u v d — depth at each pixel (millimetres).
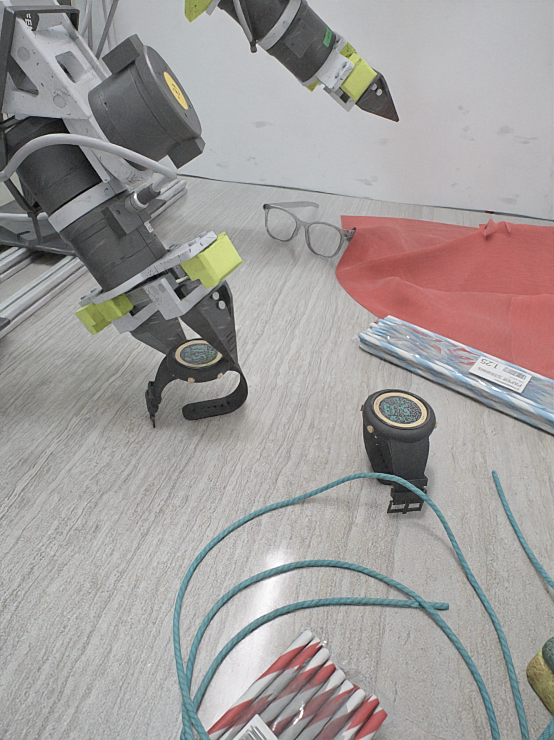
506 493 371
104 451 391
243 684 265
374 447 400
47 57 268
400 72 754
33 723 248
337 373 479
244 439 406
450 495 368
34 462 380
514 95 743
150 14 805
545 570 323
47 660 271
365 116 802
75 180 319
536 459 399
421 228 770
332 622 292
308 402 445
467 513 356
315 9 743
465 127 779
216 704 257
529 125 760
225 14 771
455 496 368
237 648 279
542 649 258
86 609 294
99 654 274
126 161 315
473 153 798
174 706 256
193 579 310
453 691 266
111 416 422
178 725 250
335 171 864
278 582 311
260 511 348
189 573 310
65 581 307
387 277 632
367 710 241
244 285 611
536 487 377
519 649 284
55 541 328
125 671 268
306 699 245
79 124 293
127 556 321
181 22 799
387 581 310
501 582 315
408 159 820
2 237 634
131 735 246
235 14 473
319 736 233
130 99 293
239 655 276
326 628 289
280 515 350
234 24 777
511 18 692
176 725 250
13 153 313
